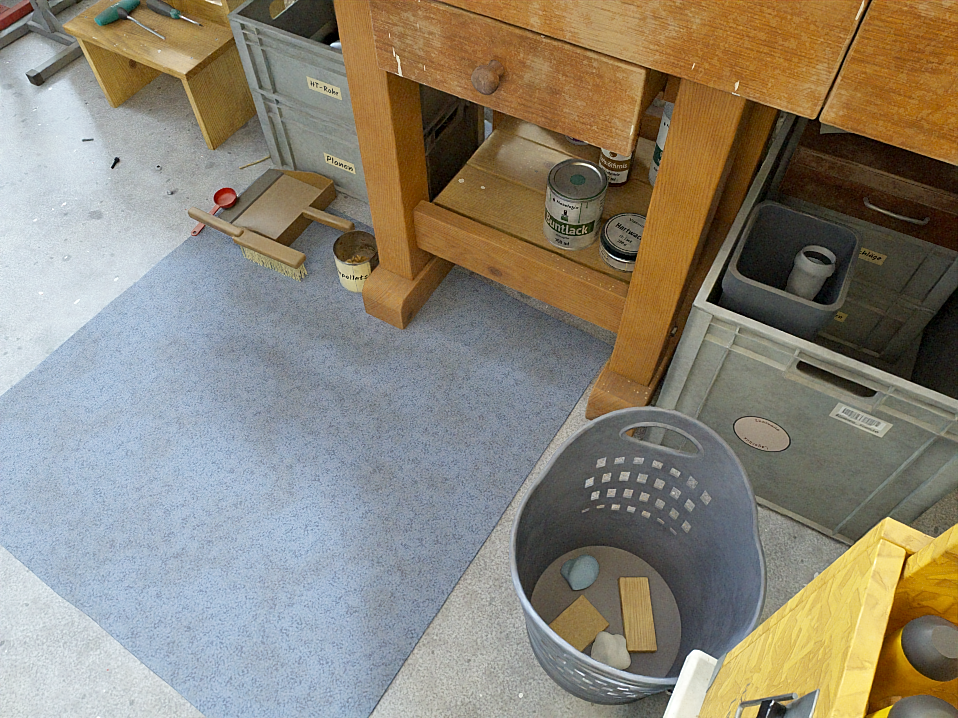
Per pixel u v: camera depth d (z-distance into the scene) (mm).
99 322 1471
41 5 1929
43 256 1576
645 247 1036
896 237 1189
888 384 911
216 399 1369
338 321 1469
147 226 1624
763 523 1232
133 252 1581
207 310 1487
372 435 1325
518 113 907
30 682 1099
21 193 1685
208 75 1652
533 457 1298
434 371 1401
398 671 1102
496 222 1314
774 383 1013
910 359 1396
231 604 1158
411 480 1275
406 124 1152
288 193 1669
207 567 1191
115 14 1667
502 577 1183
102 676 1103
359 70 1066
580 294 1225
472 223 1272
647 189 1359
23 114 1844
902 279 1242
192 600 1162
